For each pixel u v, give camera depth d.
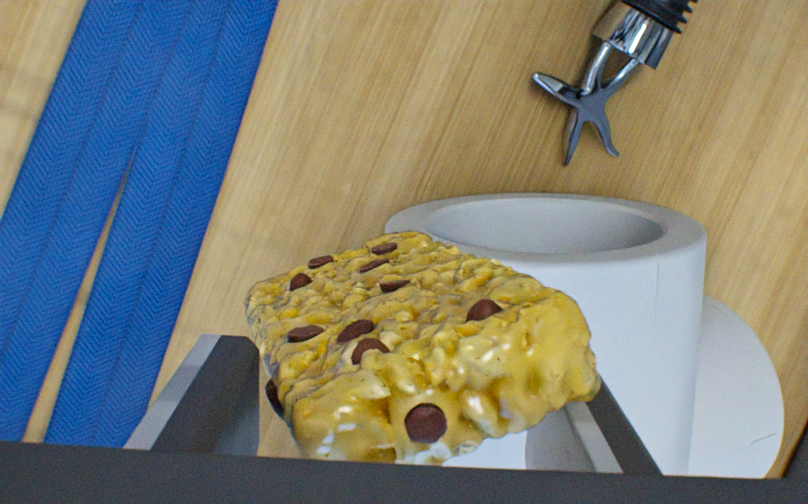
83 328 0.239
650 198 0.304
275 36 0.242
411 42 0.258
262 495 0.069
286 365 0.127
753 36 0.305
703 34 0.297
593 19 0.279
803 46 0.315
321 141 0.254
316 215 0.259
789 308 0.343
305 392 0.115
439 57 0.262
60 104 0.223
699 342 0.254
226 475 0.071
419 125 0.265
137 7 0.225
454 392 0.112
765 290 0.335
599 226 0.264
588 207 0.265
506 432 0.115
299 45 0.245
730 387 0.249
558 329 0.113
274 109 0.247
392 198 0.267
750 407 0.251
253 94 0.244
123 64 0.227
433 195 0.272
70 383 0.241
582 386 0.115
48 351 0.237
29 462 0.071
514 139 0.278
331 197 0.260
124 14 0.224
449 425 0.111
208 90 0.237
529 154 0.282
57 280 0.233
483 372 0.111
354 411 0.108
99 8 0.221
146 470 0.071
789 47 0.312
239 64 0.238
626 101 0.291
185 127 0.237
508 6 0.267
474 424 0.113
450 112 0.268
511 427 0.115
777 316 0.341
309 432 0.108
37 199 0.226
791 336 0.347
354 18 0.250
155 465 0.072
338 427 0.108
